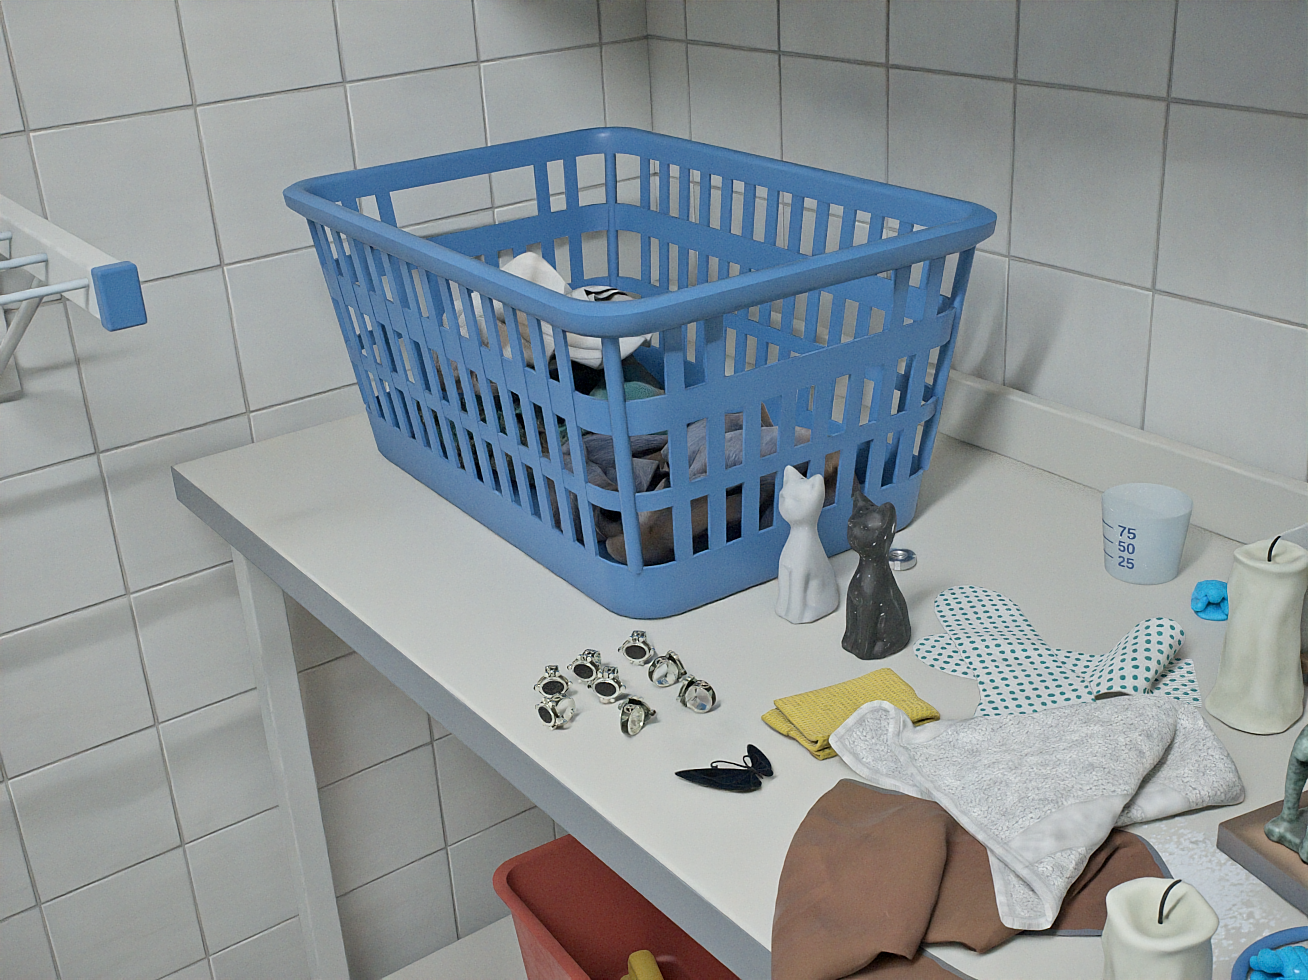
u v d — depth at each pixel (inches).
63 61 52.36
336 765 67.87
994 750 36.09
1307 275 43.87
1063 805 32.87
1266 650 36.56
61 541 57.35
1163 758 35.73
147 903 64.23
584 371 60.25
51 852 60.91
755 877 33.34
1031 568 45.96
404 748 69.84
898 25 54.07
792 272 40.63
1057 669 40.21
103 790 61.46
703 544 48.39
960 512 49.86
